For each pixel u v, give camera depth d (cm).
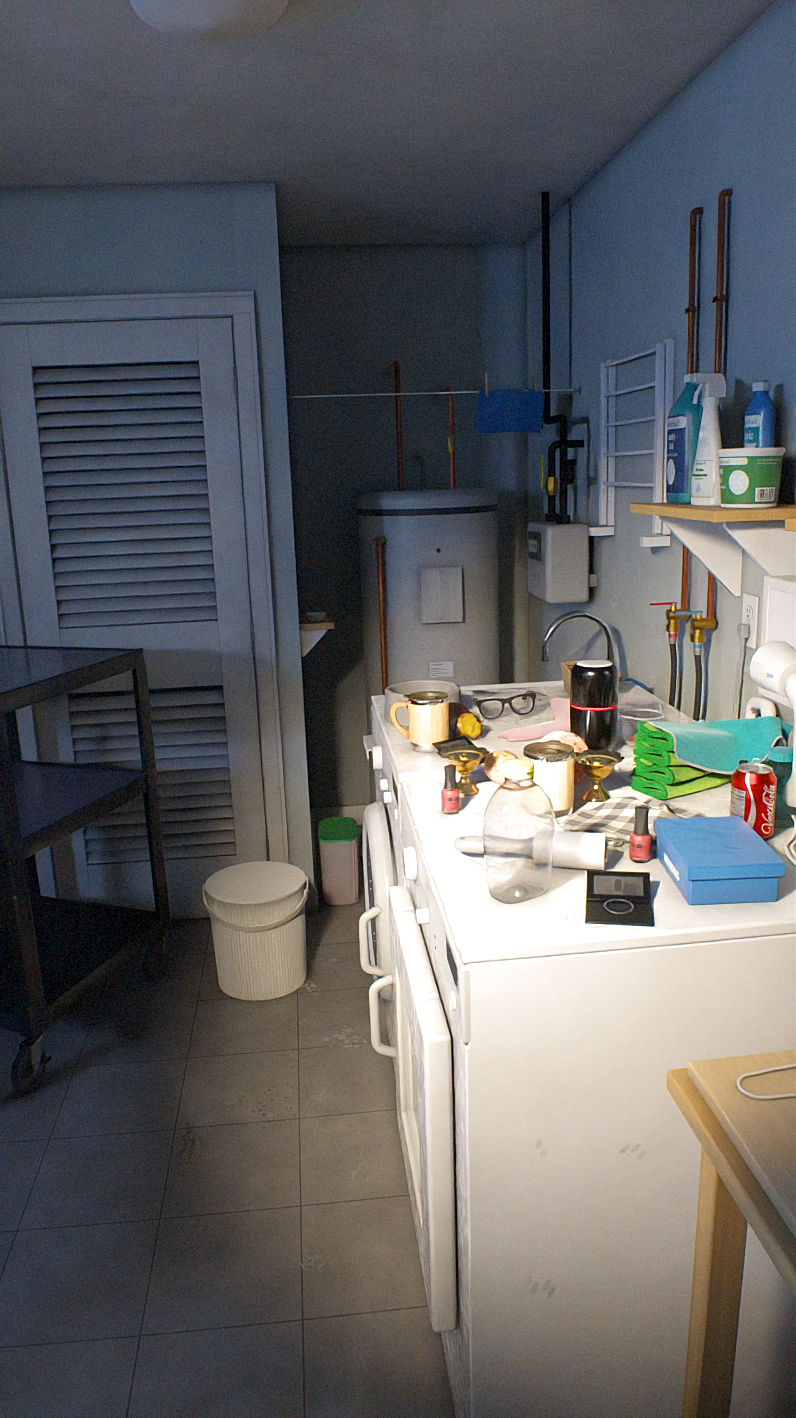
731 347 215.1
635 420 268.3
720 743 171.5
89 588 320.4
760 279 199.4
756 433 191.5
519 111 242.2
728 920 122.6
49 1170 222.1
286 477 316.8
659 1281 133.2
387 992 216.0
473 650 367.1
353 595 416.3
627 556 293.3
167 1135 233.7
